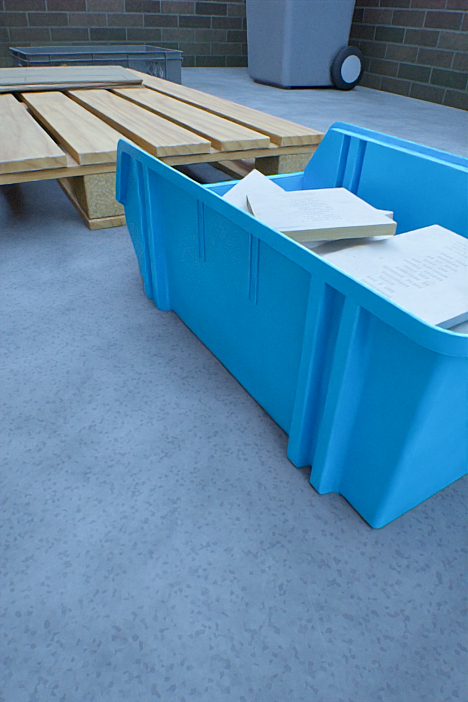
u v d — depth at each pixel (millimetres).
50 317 534
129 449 381
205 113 963
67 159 706
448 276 401
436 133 1532
